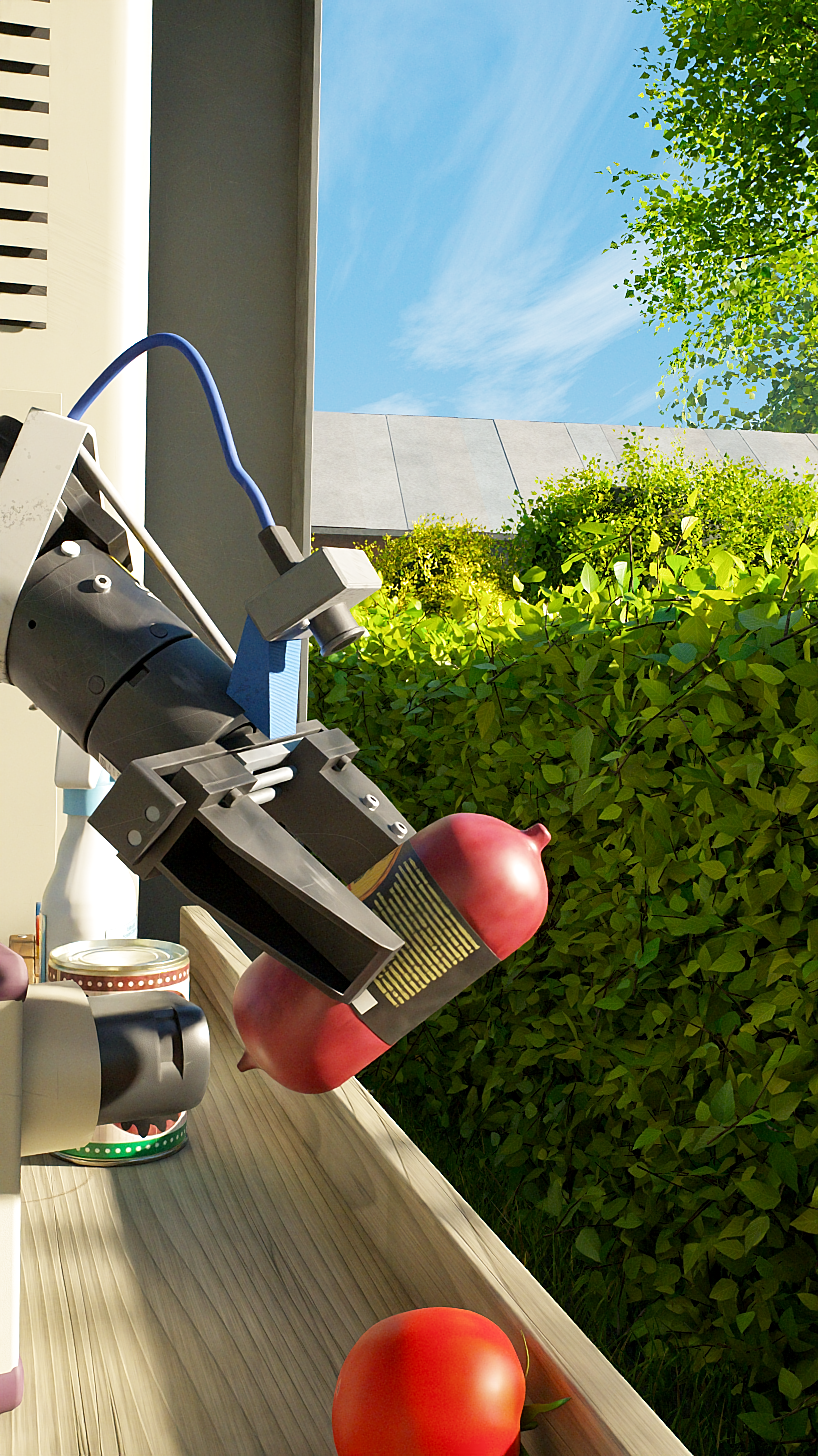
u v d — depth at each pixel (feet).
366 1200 2.114
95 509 1.707
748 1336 6.235
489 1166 9.416
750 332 49.926
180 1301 1.886
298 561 1.579
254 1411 1.615
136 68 4.519
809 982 5.617
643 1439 1.302
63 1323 1.816
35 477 1.648
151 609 1.647
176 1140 2.450
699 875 6.725
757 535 44.674
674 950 7.075
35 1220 2.145
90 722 1.614
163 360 6.319
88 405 1.676
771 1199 5.481
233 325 6.398
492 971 9.237
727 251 47.291
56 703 1.627
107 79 4.466
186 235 6.316
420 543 40.597
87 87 4.451
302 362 6.326
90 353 4.500
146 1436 1.557
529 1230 7.513
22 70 4.390
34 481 1.647
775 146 46.639
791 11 46.583
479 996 9.182
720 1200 6.176
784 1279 5.876
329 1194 2.279
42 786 4.528
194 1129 2.578
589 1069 7.958
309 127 6.233
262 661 1.583
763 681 6.141
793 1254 5.909
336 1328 1.821
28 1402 1.622
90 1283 1.934
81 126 4.452
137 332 4.584
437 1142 9.423
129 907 2.871
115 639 1.603
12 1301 1.577
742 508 43.106
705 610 6.478
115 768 1.621
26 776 4.512
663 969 7.246
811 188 47.278
